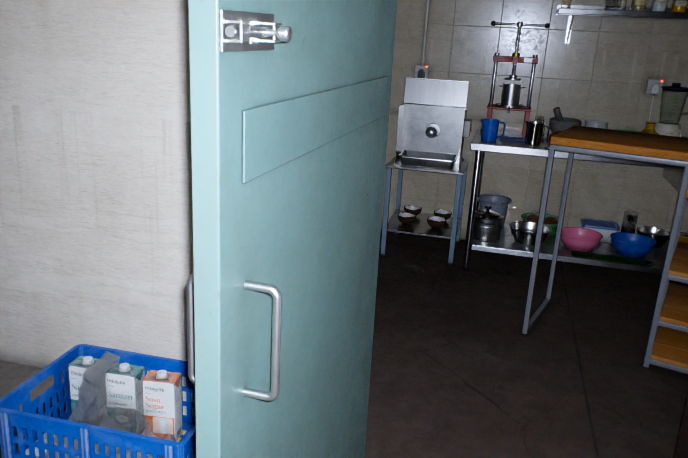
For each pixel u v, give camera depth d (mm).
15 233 1974
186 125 1732
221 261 776
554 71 4197
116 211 1862
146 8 1671
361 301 1544
